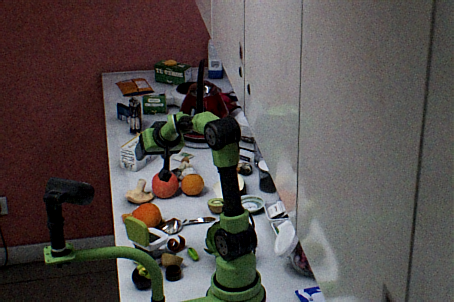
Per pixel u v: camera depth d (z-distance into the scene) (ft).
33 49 11.029
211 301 6.290
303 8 4.176
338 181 3.783
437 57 2.574
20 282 11.771
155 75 11.255
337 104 3.704
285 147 4.839
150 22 11.367
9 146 11.455
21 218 11.932
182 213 8.292
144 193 8.459
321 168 4.065
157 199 8.508
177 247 7.648
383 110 3.105
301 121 4.400
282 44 4.711
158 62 11.275
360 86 3.357
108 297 11.579
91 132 11.738
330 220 3.972
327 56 3.806
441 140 2.592
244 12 5.814
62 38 11.088
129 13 11.230
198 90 9.323
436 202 2.669
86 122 11.657
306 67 4.207
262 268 7.523
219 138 5.935
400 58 2.889
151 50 11.529
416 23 2.721
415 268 2.900
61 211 5.627
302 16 4.197
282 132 4.889
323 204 4.079
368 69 3.241
